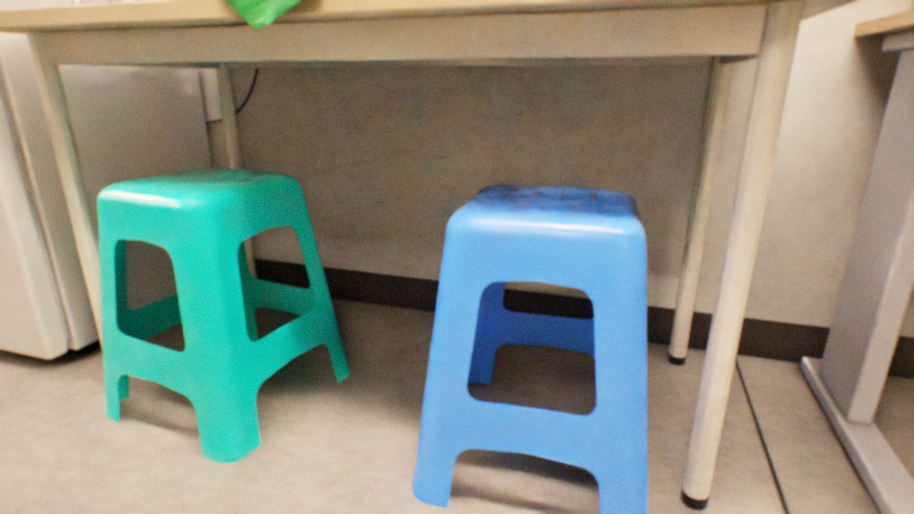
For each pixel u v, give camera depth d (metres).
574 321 1.055
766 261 1.216
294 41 0.814
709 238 1.240
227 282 0.900
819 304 1.208
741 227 0.686
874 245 0.945
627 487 0.753
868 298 0.946
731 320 0.725
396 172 1.442
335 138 1.469
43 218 1.147
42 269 1.155
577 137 1.264
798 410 1.080
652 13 0.652
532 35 0.703
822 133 1.106
